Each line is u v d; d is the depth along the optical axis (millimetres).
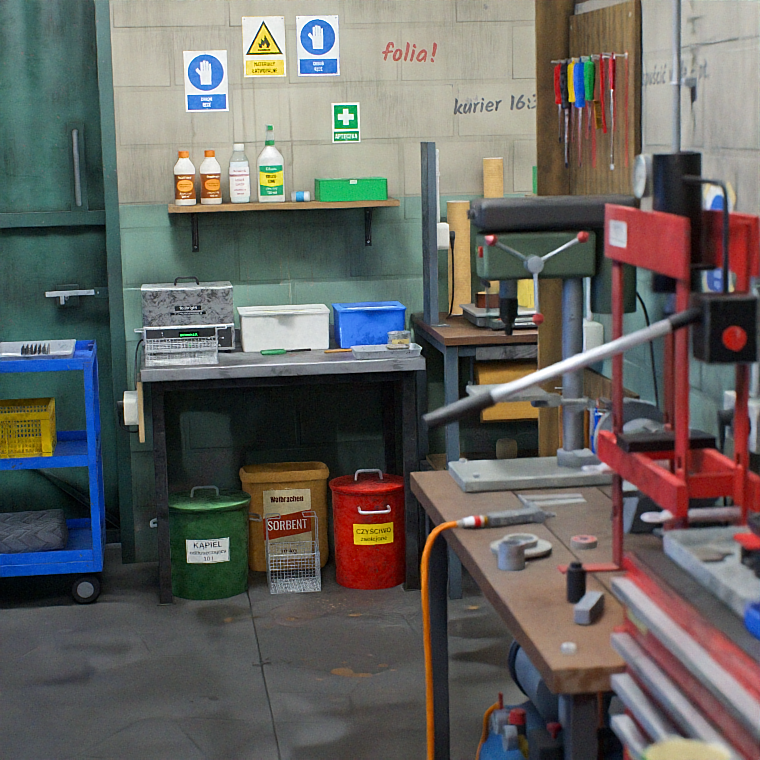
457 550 3168
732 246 2547
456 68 5997
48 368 5442
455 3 5962
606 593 2769
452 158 6044
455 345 5432
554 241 3517
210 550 5589
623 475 2768
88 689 4762
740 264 2492
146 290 5676
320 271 6044
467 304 5845
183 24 5849
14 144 6117
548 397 3541
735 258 2536
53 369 5445
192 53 5863
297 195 5852
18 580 5921
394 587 5721
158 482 5513
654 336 2427
